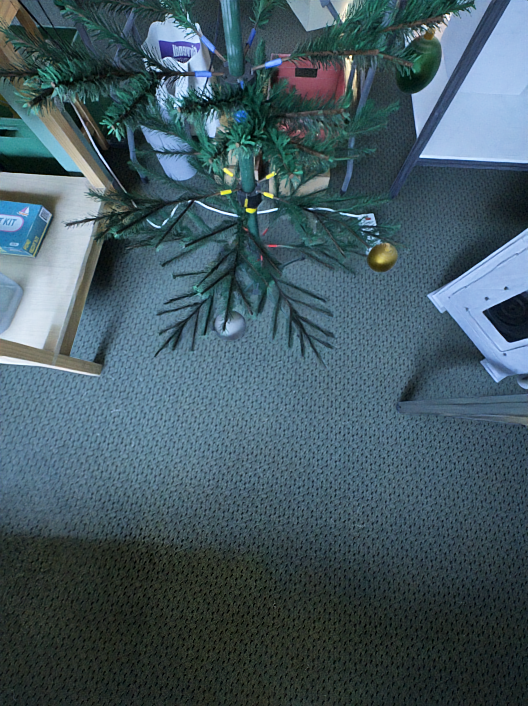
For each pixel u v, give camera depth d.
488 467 0.936
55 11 1.635
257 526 0.880
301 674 0.776
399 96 1.453
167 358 1.035
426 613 0.819
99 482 0.912
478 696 0.766
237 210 0.818
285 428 0.967
